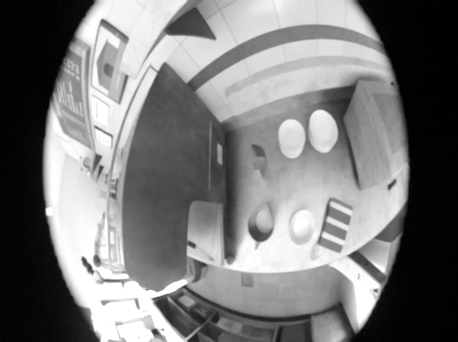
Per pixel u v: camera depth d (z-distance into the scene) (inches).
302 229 12.86
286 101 16.06
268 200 17.04
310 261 10.74
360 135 6.42
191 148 12.06
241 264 16.61
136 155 6.19
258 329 26.06
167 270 6.54
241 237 17.94
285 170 16.52
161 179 8.08
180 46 8.93
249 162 17.43
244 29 7.89
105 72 5.75
